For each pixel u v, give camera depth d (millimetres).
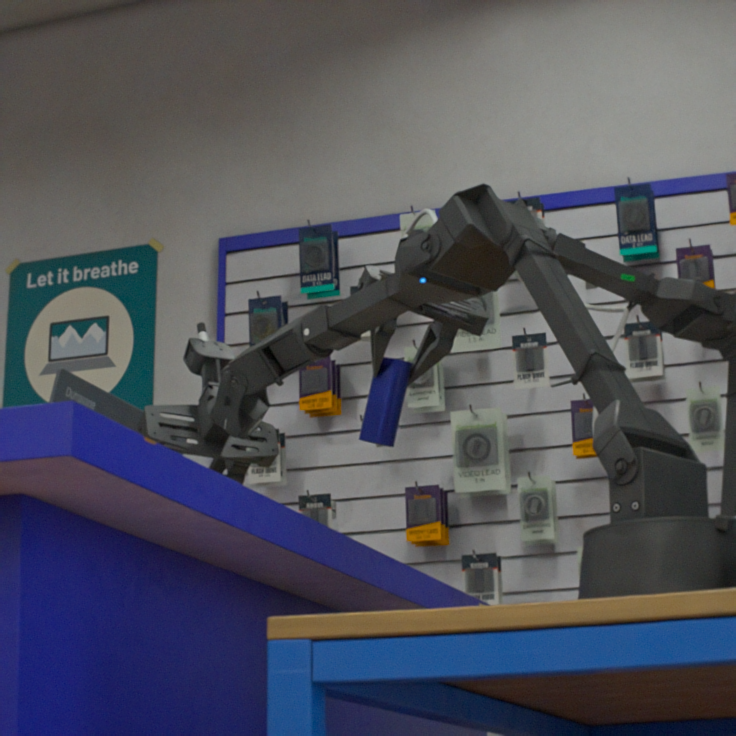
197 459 3756
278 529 1340
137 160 4026
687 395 3294
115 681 1232
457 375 3575
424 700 1328
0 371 4002
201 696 1374
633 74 3642
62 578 1174
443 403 3532
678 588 1187
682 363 3418
